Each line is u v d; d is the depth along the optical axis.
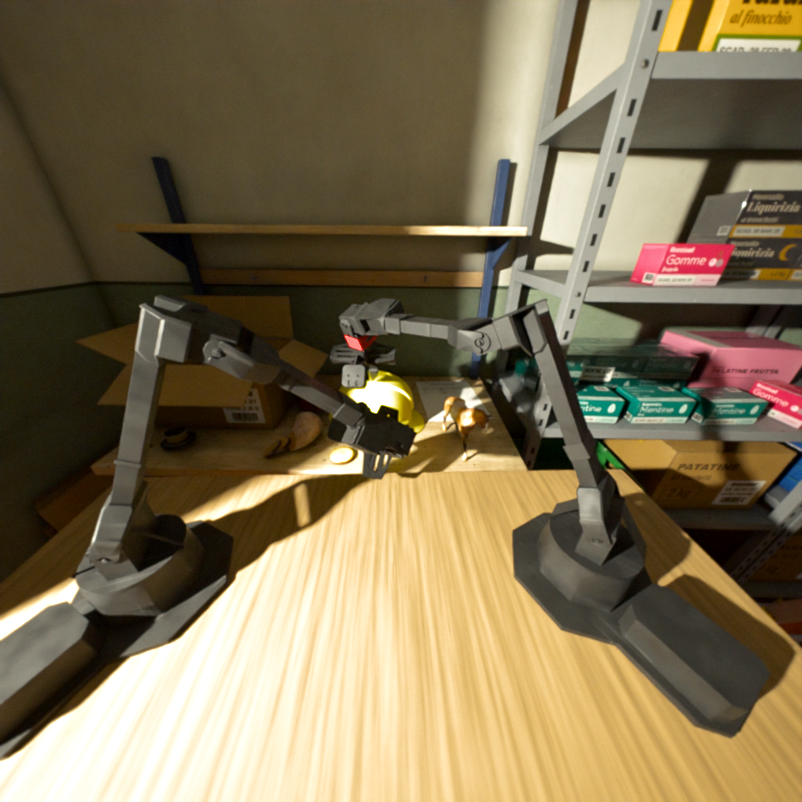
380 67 0.811
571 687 0.357
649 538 0.537
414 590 0.454
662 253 0.658
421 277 1.053
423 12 0.760
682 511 1.061
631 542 0.438
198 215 0.991
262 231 0.795
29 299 0.912
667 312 1.114
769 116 0.638
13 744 0.308
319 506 0.595
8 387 0.867
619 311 1.116
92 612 0.416
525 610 0.431
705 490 1.022
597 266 1.042
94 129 0.888
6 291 0.859
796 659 0.383
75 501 0.978
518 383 1.104
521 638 0.401
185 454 0.789
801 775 0.300
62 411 1.005
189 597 0.435
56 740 0.316
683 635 0.359
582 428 0.395
